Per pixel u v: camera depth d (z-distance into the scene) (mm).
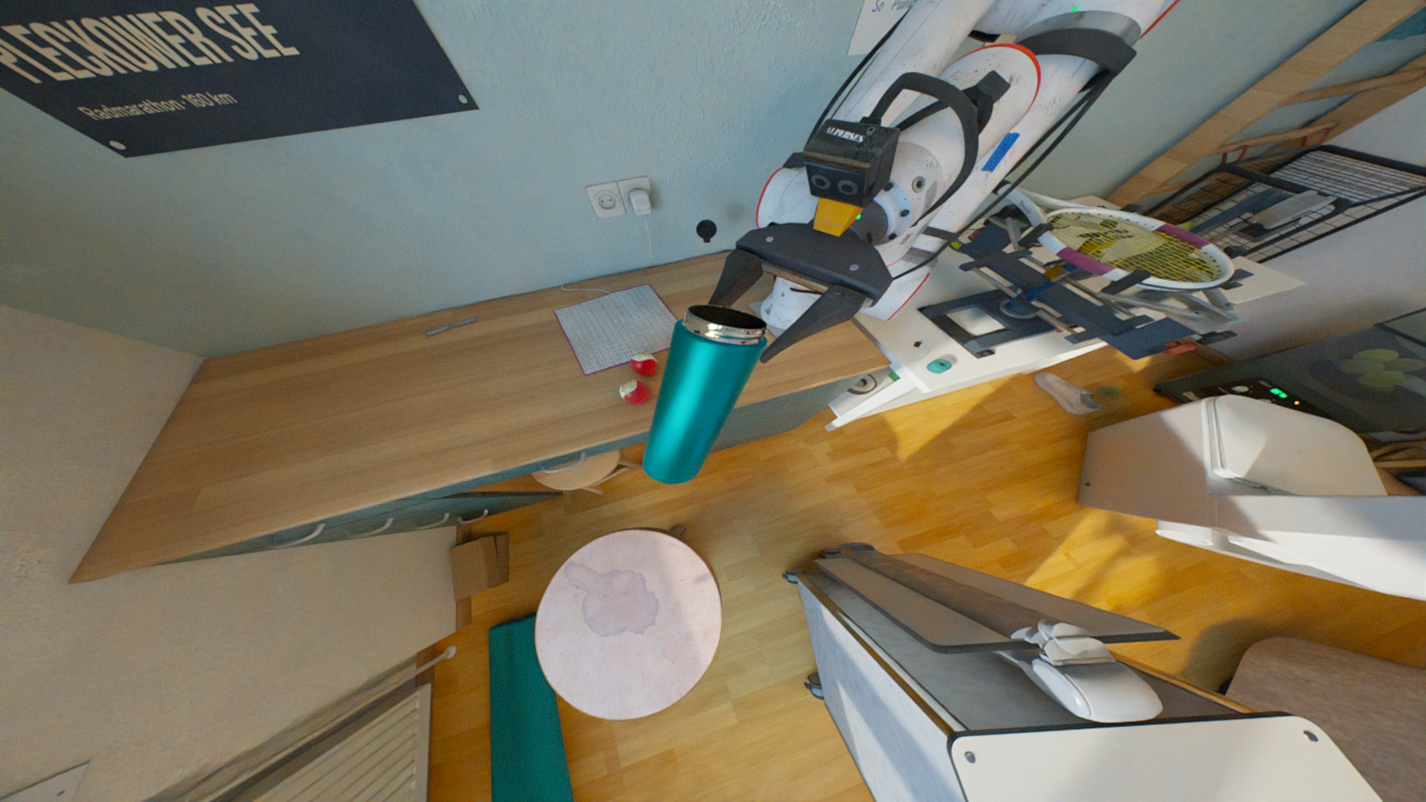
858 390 1288
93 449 552
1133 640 400
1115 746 334
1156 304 529
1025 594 559
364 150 475
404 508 673
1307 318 1274
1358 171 1037
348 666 744
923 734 415
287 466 570
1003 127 205
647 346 691
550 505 1291
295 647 677
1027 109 208
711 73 506
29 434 504
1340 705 722
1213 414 990
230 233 526
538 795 804
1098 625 434
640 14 425
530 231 673
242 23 345
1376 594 1022
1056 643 387
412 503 651
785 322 674
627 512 1263
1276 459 888
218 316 655
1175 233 585
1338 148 1046
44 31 318
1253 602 1024
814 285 230
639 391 557
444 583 1061
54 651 453
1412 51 919
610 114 519
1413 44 893
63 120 372
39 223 451
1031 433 1377
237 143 432
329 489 543
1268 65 816
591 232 717
